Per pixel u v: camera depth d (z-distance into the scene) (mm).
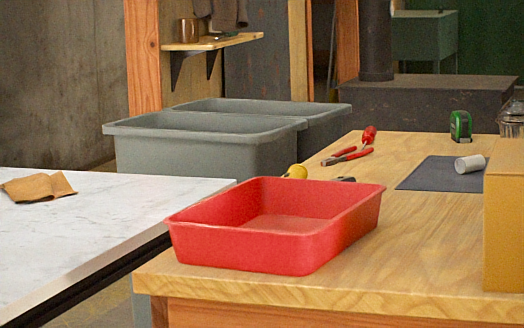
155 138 2772
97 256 1814
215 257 1578
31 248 1868
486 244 1408
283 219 1840
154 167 2794
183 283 1554
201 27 4419
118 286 4265
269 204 1880
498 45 7496
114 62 6861
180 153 2741
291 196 1861
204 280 1541
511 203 1387
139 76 4059
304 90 5764
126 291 4199
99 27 6649
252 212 1854
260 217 1860
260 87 5034
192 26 4028
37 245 1887
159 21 4038
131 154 2828
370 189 1795
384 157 2363
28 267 1753
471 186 2044
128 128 2793
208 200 1722
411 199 1966
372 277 1512
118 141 2844
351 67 6764
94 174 2487
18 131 5824
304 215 1852
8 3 5664
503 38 7476
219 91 4632
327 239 1569
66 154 6333
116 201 2208
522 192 1380
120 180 2411
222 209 1761
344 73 6788
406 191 2031
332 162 2291
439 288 1449
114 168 6624
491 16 7467
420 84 4632
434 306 1427
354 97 4653
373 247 1663
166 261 1627
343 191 1817
